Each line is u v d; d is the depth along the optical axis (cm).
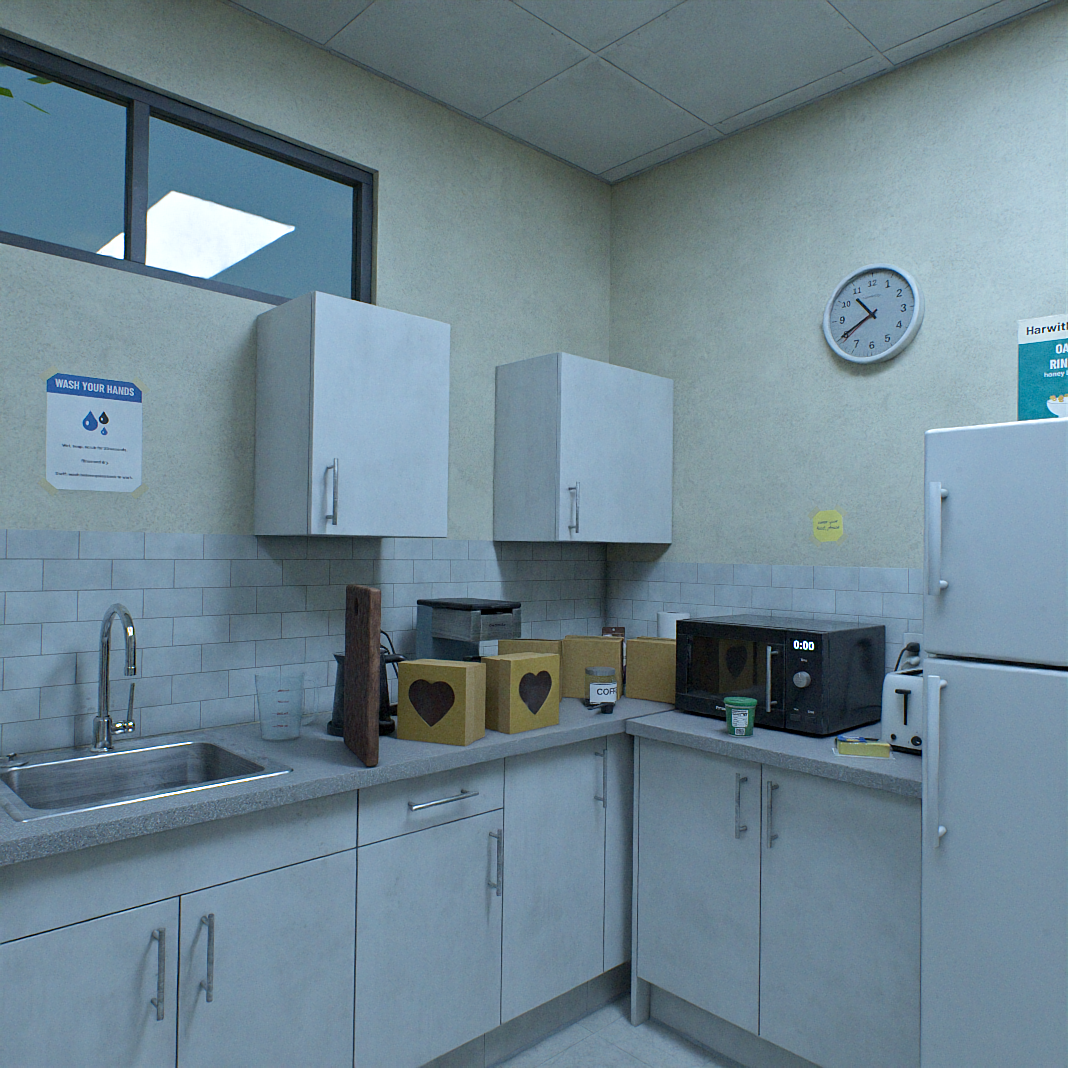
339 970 185.8
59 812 152.4
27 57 197.6
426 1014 202.2
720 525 295.9
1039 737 157.8
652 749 242.6
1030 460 159.9
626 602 326.6
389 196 264.2
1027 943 158.5
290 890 177.7
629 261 329.6
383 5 227.6
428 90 269.5
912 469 247.3
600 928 245.7
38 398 196.4
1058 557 156.1
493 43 244.0
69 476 200.8
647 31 237.3
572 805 237.6
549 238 313.4
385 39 242.8
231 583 228.3
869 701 241.0
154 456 214.5
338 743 210.6
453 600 255.0
